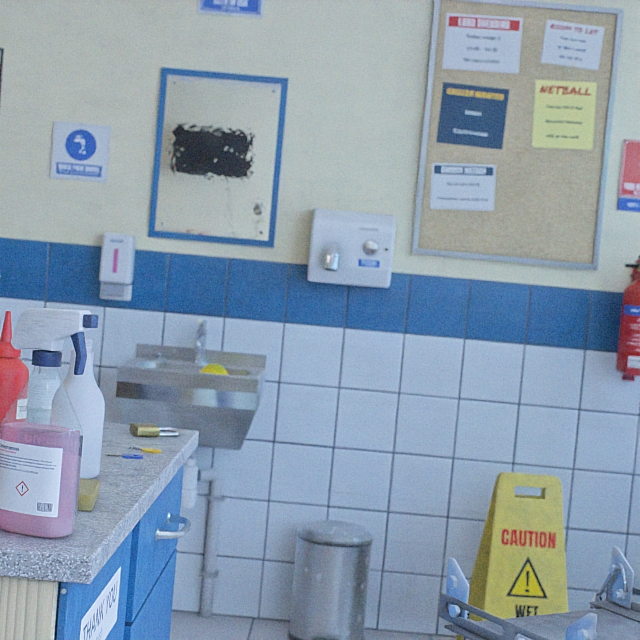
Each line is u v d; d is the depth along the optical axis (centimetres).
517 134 431.6
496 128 431.5
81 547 141.3
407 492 439.8
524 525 411.7
